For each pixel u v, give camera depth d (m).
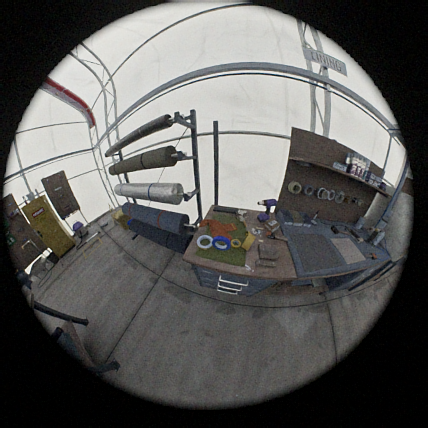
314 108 0.400
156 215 1.054
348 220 0.521
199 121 0.995
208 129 1.028
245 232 0.688
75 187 1.352
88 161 1.608
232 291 0.745
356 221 0.446
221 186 1.388
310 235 0.563
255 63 0.271
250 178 1.192
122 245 1.476
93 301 0.426
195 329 0.524
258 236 0.662
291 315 0.463
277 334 0.339
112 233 1.734
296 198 0.753
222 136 1.031
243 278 0.493
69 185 1.063
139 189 0.898
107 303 0.512
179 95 0.829
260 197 1.275
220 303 0.790
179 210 1.934
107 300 0.546
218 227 0.773
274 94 0.546
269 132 0.757
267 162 1.013
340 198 0.507
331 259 0.316
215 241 0.553
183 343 0.375
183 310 0.710
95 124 1.332
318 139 0.417
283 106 0.590
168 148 0.629
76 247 1.054
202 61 0.473
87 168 1.634
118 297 0.650
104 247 1.327
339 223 0.571
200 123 1.007
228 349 0.319
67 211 1.052
